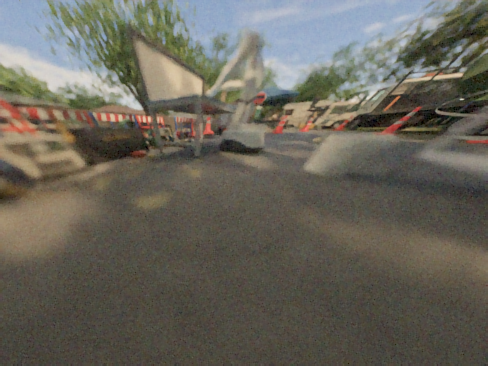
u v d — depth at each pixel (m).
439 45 7.901
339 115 7.781
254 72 1.193
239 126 1.556
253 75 1.193
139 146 1.651
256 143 1.517
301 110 8.392
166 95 1.502
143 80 1.175
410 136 3.127
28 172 0.809
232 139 1.569
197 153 1.449
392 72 8.985
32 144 0.771
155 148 2.071
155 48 1.172
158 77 1.325
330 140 0.822
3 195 0.655
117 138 1.360
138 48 1.068
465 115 2.628
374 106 5.597
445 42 7.063
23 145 0.743
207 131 4.232
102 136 1.226
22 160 0.763
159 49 1.188
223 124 4.907
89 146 1.162
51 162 0.874
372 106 5.713
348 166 0.813
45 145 0.820
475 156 0.629
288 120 9.075
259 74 1.327
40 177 0.859
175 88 1.575
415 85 4.712
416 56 8.302
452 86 4.358
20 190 0.700
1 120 0.868
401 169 0.816
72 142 0.965
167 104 1.218
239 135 1.511
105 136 1.250
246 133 1.472
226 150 1.729
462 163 0.578
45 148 0.812
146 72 1.202
